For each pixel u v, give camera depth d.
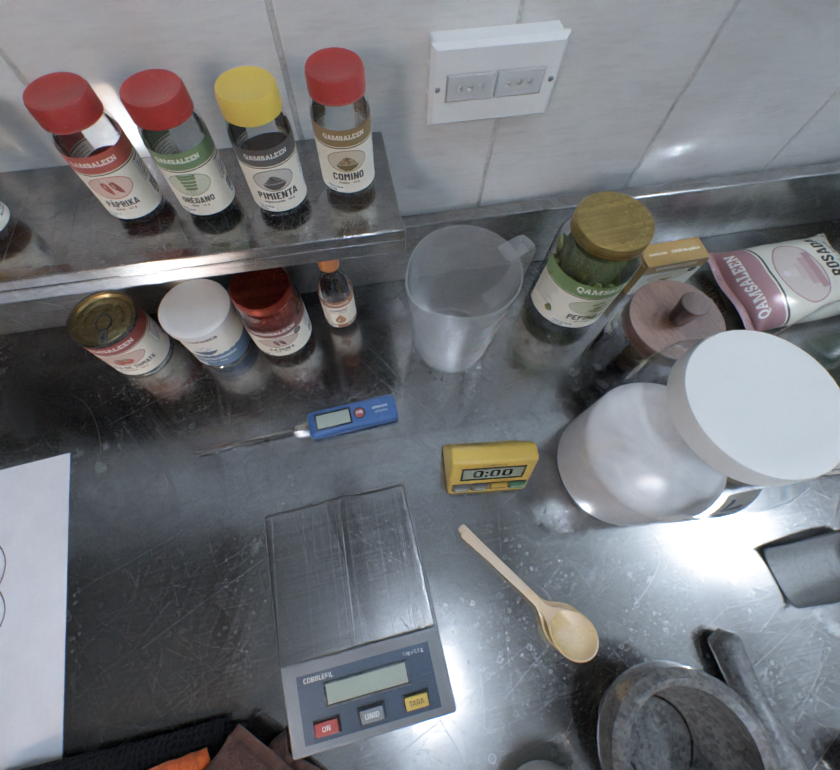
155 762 0.367
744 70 0.442
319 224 0.379
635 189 0.538
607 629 0.433
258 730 0.396
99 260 0.345
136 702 0.403
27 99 0.283
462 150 0.470
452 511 0.476
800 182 0.561
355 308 0.547
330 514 0.430
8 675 0.409
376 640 0.388
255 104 0.287
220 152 0.412
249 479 0.486
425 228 0.514
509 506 0.479
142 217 0.379
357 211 0.386
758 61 0.436
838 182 0.575
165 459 0.493
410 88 0.398
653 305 0.448
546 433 0.513
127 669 0.413
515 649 0.425
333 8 0.331
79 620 0.428
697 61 0.424
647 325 0.439
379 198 0.393
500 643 0.427
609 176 0.546
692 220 0.595
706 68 0.432
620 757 0.328
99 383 0.529
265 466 0.492
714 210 0.583
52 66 0.332
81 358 0.542
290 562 0.412
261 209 0.385
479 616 0.436
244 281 0.455
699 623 0.437
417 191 0.512
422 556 0.457
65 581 0.441
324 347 0.554
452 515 0.474
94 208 0.382
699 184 0.543
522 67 0.373
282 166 0.333
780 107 0.494
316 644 0.385
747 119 0.501
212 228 0.375
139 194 0.350
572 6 0.359
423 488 0.485
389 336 0.562
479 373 0.543
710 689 0.348
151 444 0.500
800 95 0.483
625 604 0.442
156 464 0.491
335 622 0.392
